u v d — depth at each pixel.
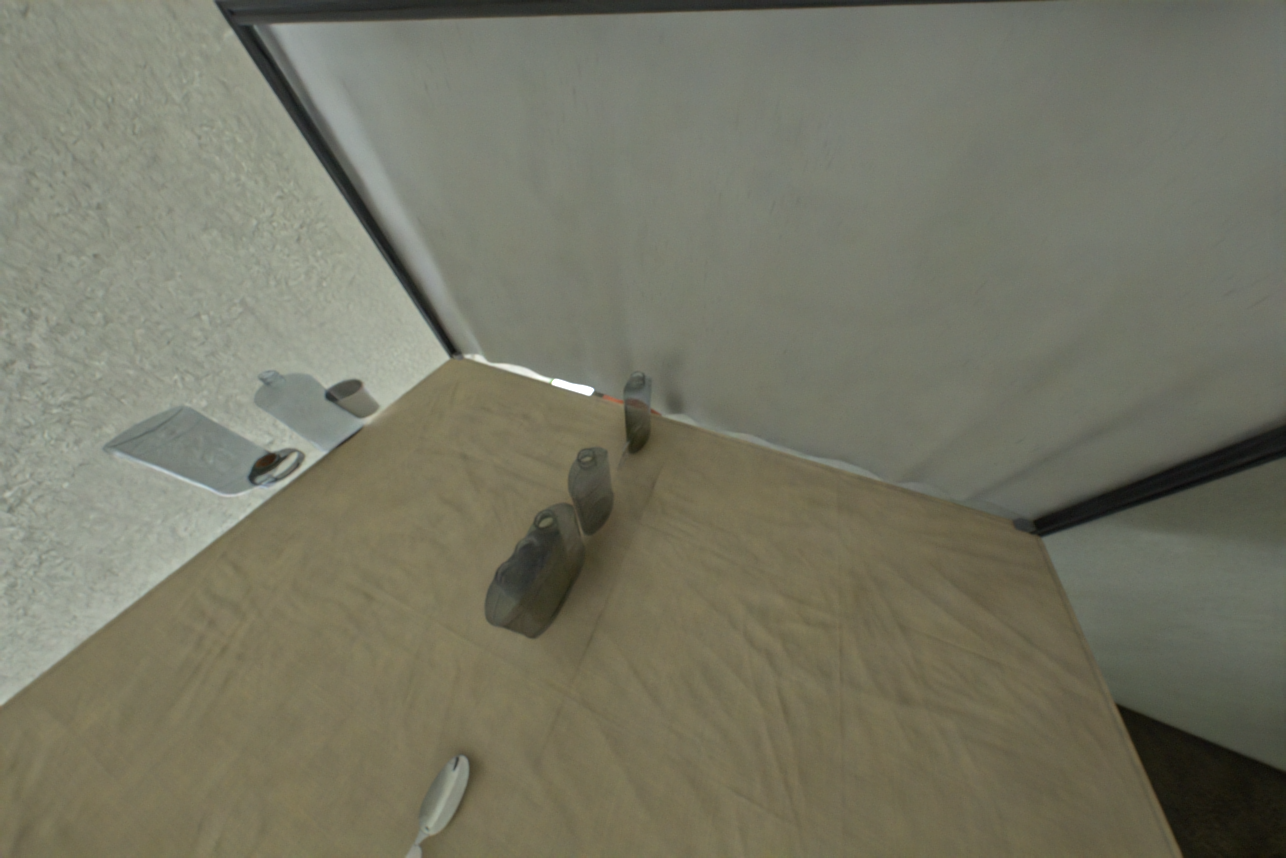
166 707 0.395
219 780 0.356
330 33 0.406
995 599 0.480
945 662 0.429
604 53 0.329
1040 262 0.323
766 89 0.299
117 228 0.578
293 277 0.808
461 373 0.819
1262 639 0.607
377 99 0.449
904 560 0.517
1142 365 0.346
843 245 0.371
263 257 0.751
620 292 0.544
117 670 0.419
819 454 0.640
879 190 0.323
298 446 0.917
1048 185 0.283
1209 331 0.307
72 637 0.658
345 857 0.322
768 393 0.584
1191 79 0.226
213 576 0.495
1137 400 0.370
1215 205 0.252
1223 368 0.329
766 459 0.647
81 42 0.507
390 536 0.538
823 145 0.318
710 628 0.454
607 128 0.376
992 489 0.554
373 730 0.383
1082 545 0.609
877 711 0.397
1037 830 0.336
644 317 0.557
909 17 0.247
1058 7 0.218
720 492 0.597
